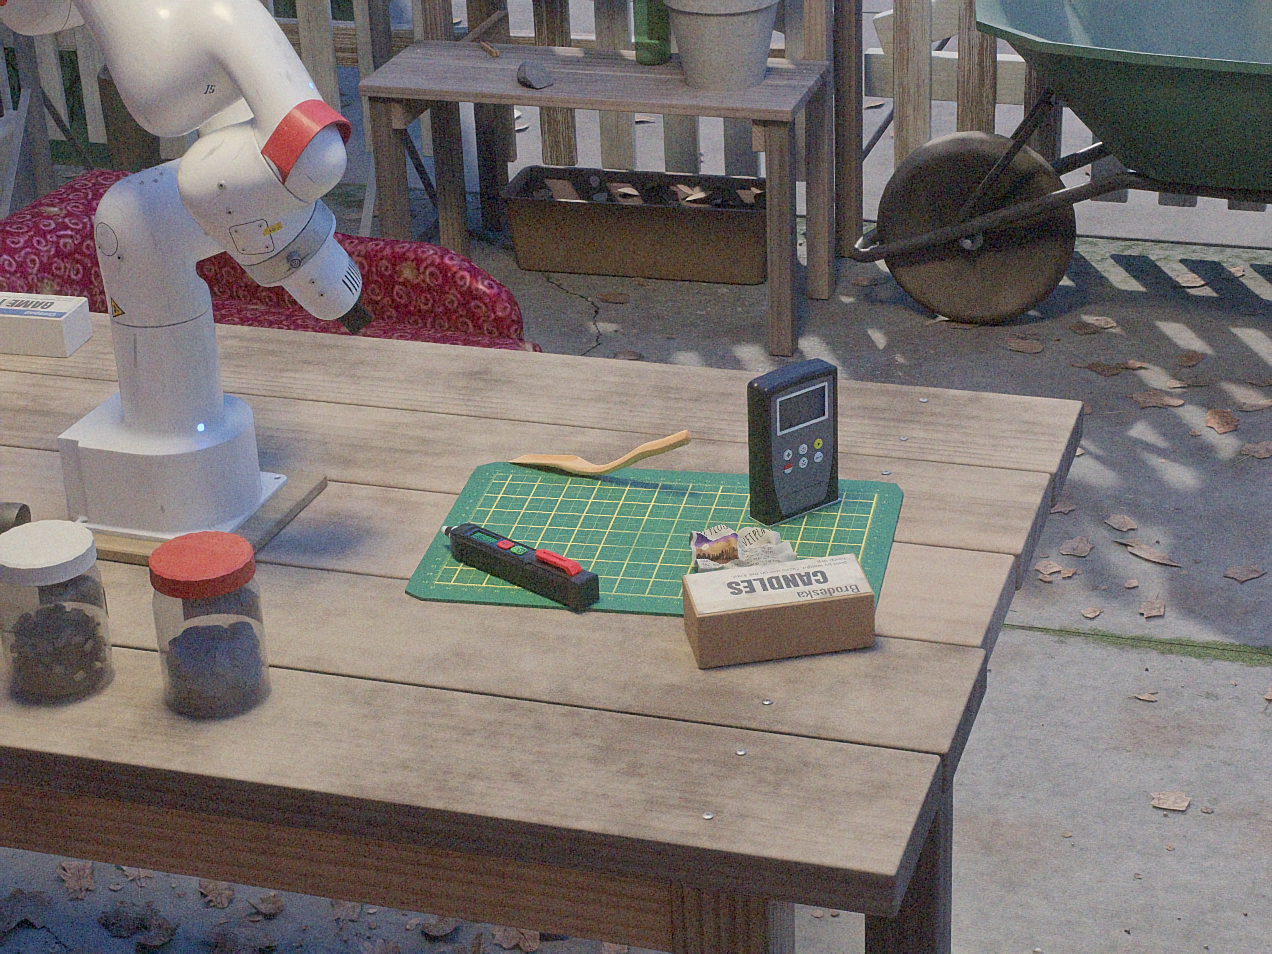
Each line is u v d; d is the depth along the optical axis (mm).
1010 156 4199
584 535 2040
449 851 1792
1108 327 4418
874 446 2172
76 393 2343
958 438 2180
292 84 1855
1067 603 3554
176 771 1761
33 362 2412
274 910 2975
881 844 1642
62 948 2931
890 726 1770
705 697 1815
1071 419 2204
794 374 2004
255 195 1859
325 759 1762
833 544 2008
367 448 2211
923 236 4357
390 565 2014
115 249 1962
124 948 2925
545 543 2030
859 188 4729
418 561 2019
